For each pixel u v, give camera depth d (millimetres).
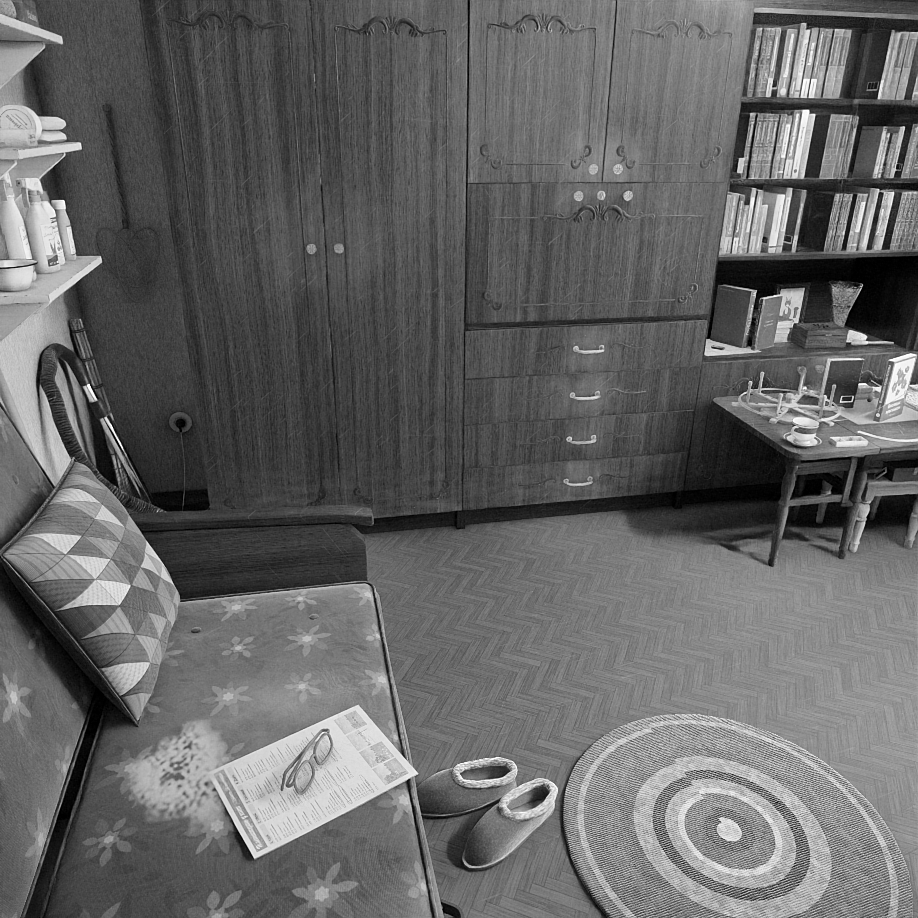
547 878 1574
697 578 2618
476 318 2571
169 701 1428
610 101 2378
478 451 2775
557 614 2417
